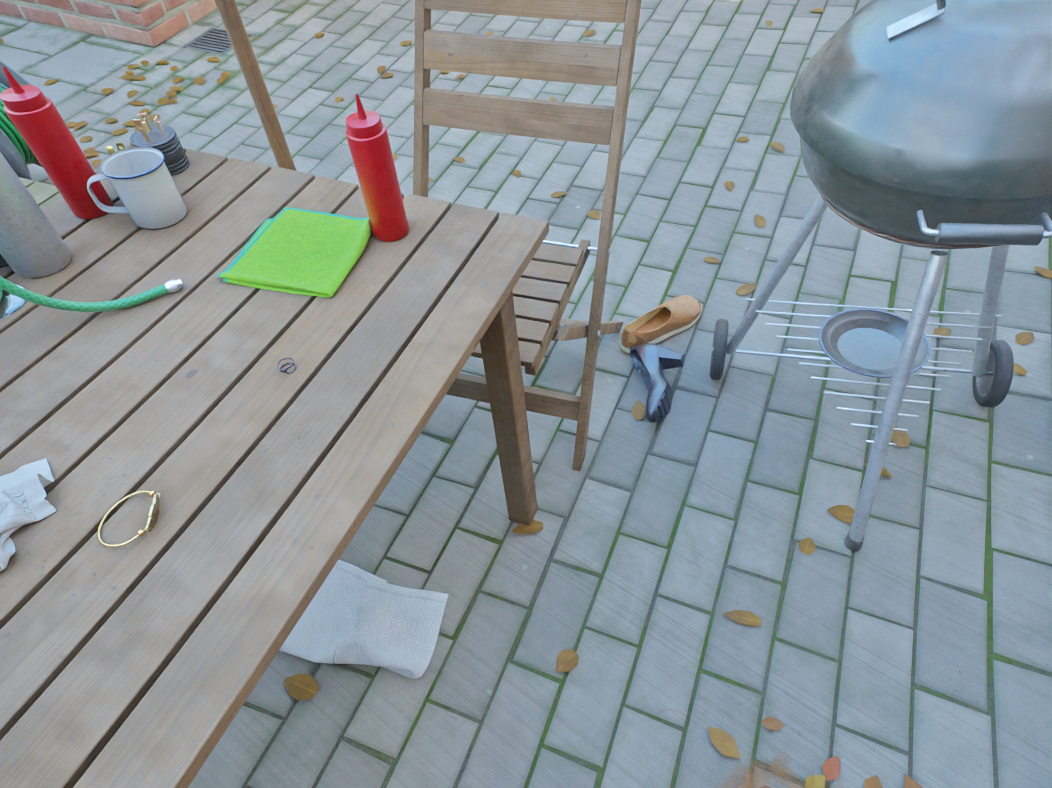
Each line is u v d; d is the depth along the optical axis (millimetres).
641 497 1686
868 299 2073
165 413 941
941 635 1451
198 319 1057
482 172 2640
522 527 1646
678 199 2454
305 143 2838
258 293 1088
